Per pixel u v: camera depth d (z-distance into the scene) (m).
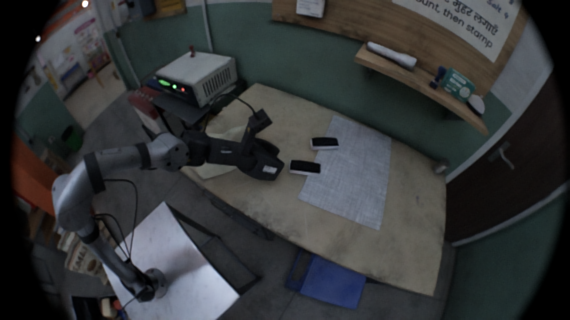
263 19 0.622
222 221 1.215
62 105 1.031
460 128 0.528
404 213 0.546
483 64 0.301
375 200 0.571
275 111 0.788
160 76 0.745
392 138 0.750
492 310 0.339
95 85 2.491
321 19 0.522
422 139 0.685
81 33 1.795
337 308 0.911
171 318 0.328
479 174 0.597
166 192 1.291
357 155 0.675
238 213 0.714
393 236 0.500
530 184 0.354
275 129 0.725
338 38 0.563
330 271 0.686
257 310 0.886
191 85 0.679
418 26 0.371
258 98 0.837
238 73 0.951
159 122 1.052
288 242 1.170
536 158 0.280
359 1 0.408
